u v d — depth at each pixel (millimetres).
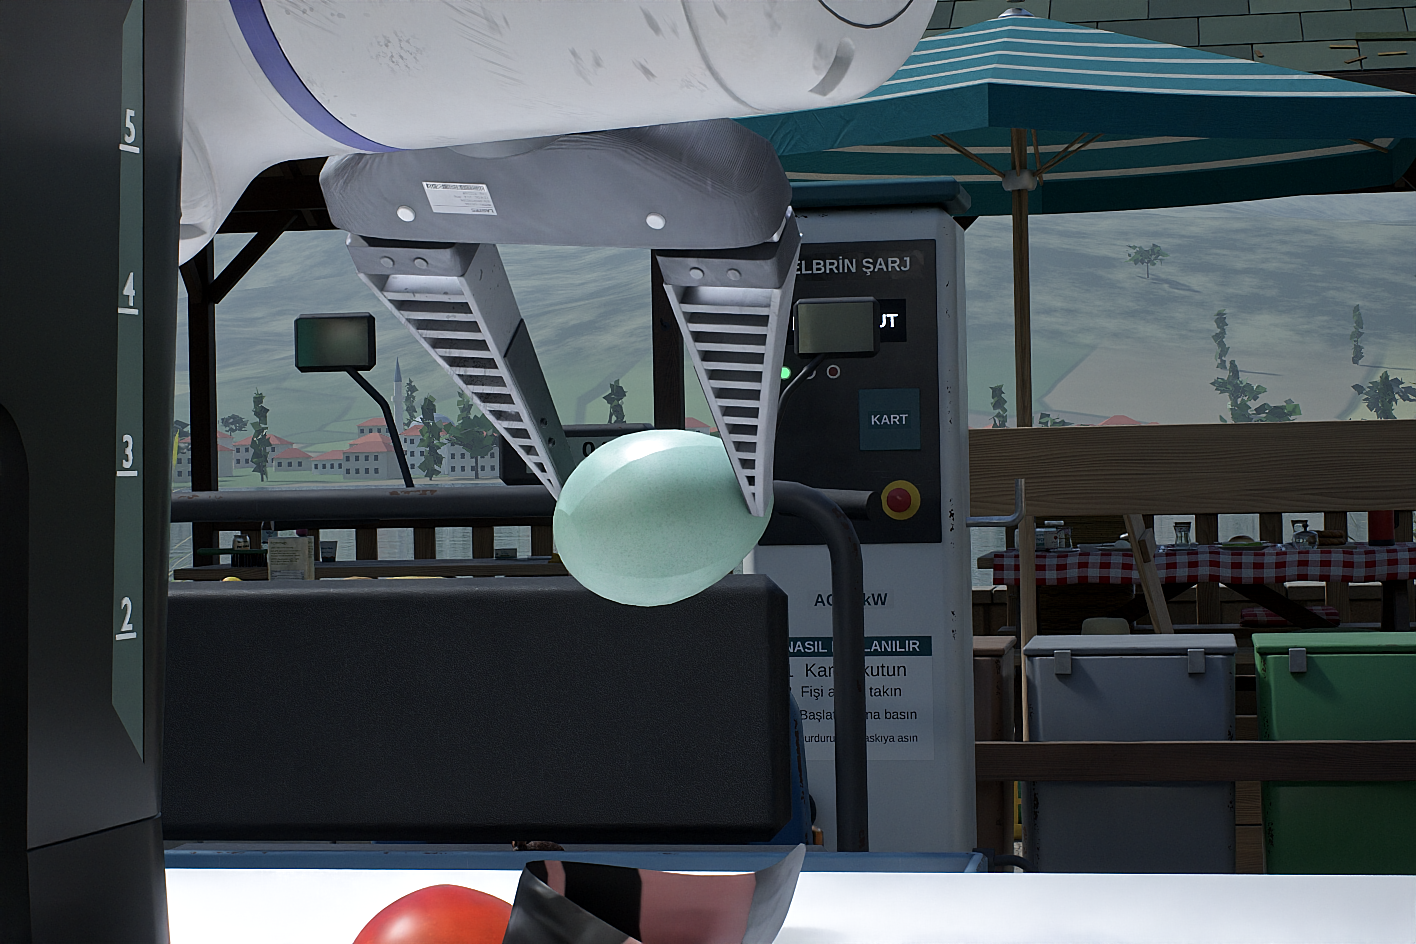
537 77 577
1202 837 5158
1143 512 5071
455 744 2576
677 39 552
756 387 900
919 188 4580
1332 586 11173
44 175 453
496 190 855
